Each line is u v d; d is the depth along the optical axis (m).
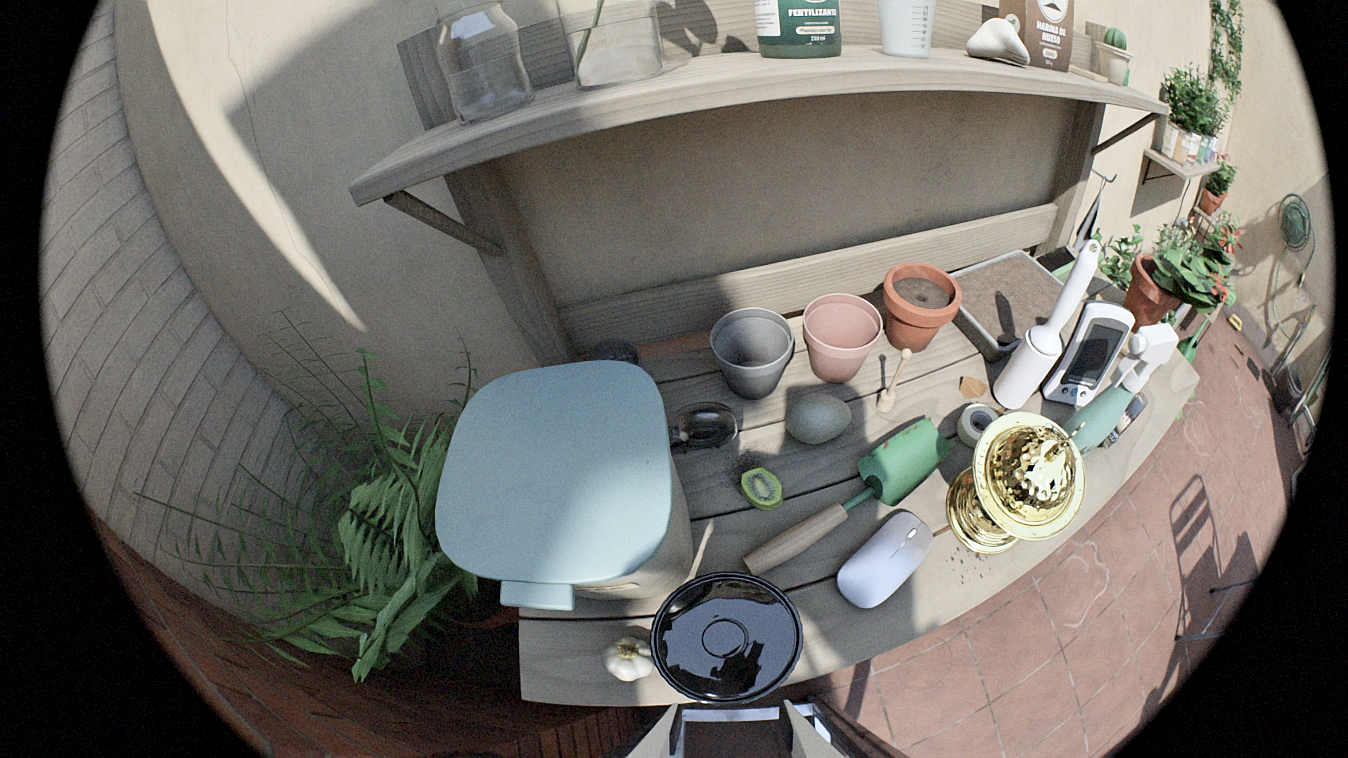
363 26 0.284
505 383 0.290
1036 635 0.445
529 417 0.260
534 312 0.478
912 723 0.393
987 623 0.564
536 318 0.484
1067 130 0.499
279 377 0.565
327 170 0.369
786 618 0.186
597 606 0.285
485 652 0.696
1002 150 0.512
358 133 0.356
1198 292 0.203
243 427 0.446
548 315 0.487
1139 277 0.325
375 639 0.180
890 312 0.474
